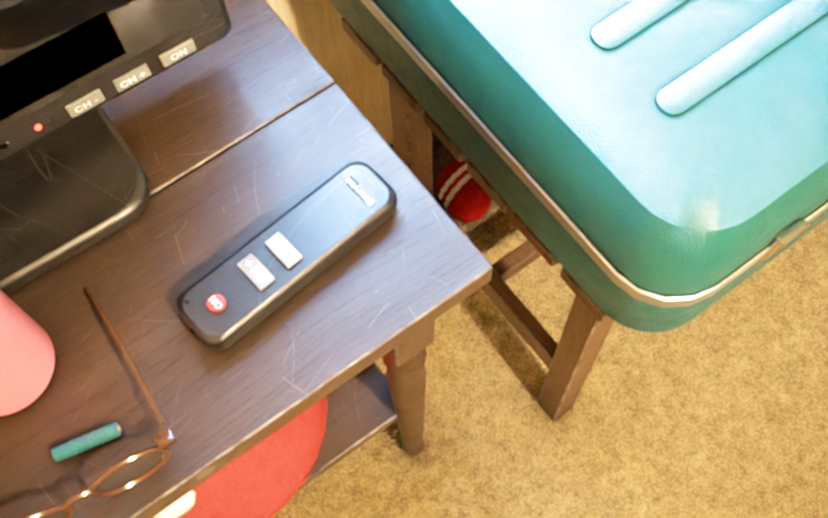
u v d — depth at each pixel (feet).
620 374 4.317
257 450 3.127
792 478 4.140
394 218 2.358
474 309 4.438
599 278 2.448
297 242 2.258
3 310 1.947
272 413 2.179
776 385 4.293
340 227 2.272
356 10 2.788
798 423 4.229
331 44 3.614
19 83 2.073
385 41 2.737
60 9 1.980
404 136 3.607
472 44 2.294
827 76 2.174
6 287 2.255
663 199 2.082
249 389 2.200
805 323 4.400
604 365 4.333
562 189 2.316
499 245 4.556
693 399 4.272
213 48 2.546
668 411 4.253
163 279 2.302
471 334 4.393
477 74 2.337
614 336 4.384
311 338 2.245
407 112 3.426
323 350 2.233
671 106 2.139
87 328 2.258
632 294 2.341
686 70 2.183
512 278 4.493
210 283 2.219
